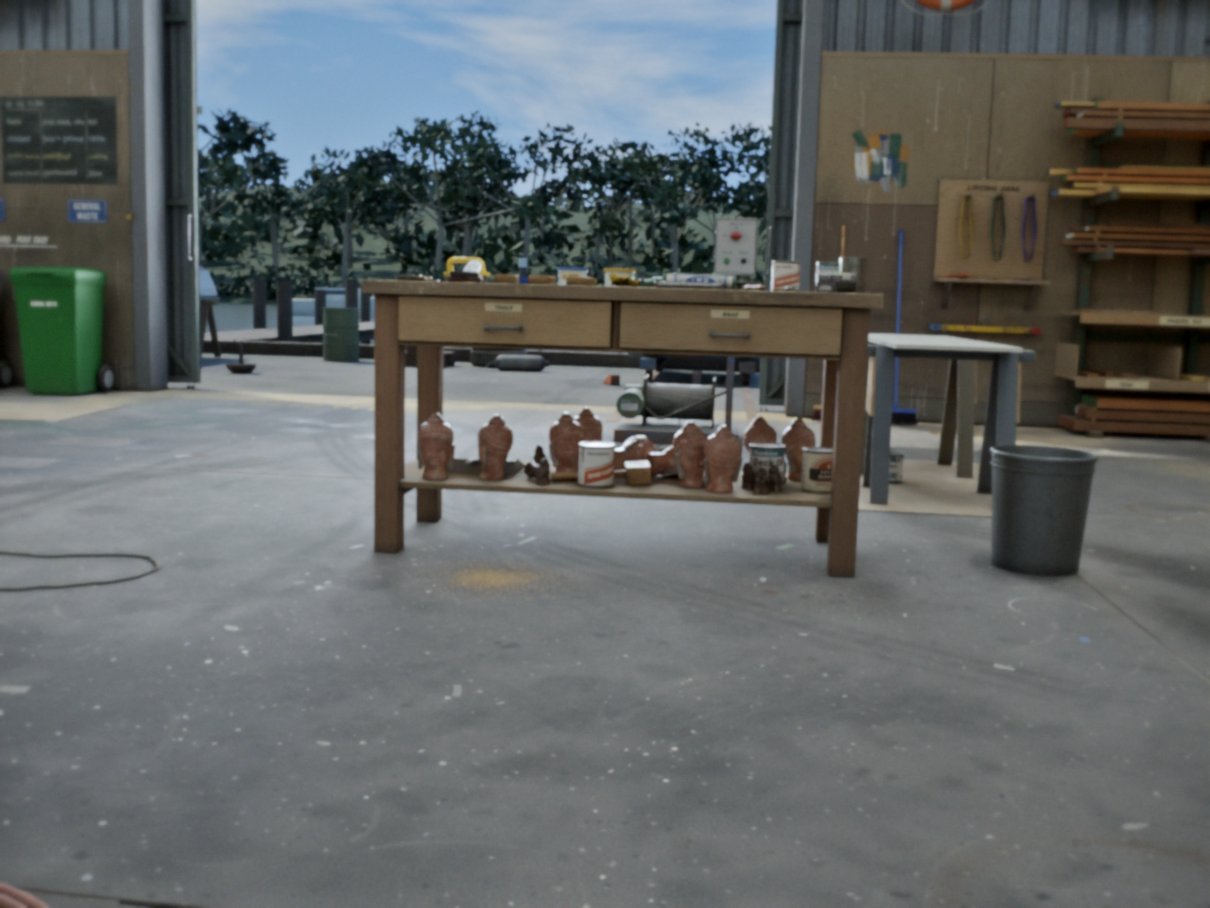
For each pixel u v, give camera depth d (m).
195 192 8.313
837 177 7.410
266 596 2.865
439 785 1.799
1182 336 7.271
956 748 2.007
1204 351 7.287
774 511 4.224
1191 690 2.344
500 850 1.594
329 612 2.742
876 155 7.364
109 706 2.086
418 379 3.786
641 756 1.937
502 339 3.250
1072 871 1.574
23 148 8.009
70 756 1.860
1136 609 2.974
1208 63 7.066
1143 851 1.636
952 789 1.835
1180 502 4.673
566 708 2.152
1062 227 7.291
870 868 1.571
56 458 4.979
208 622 2.629
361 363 11.883
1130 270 7.276
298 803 1.719
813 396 7.606
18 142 8.008
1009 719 2.155
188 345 8.514
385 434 3.341
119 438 5.676
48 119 7.962
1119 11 7.321
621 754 1.943
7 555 3.202
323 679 2.271
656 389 6.316
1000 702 2.247
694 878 1.531
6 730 1.957
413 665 2.373
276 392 8.376
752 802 1.770
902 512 4.267
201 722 2.026
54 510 3.851
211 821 1.651
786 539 3.734
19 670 2.262
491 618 2.733
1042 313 7.372
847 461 3.199
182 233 8.398
